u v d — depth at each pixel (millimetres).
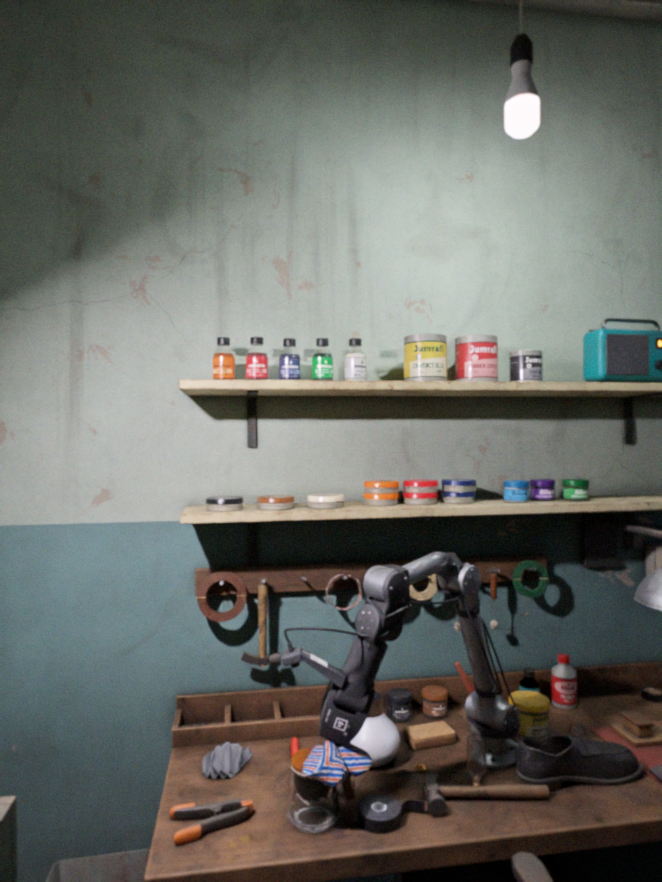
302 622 1613
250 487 1593
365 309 1641
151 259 1555
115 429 1540
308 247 1617
